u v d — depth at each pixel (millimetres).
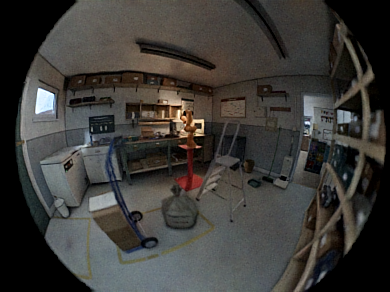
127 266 311
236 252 637
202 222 1115
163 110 2682
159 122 2536
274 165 2151
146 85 2121
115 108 1919
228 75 2348
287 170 1695
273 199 1397
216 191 1813
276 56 1115
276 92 1799
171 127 2367
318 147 1866
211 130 3885
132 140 1762
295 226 708
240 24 681
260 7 316
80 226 410
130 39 812
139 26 628
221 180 2199
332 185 648
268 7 293
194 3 428
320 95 1070
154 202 1411
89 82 1194
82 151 1177
